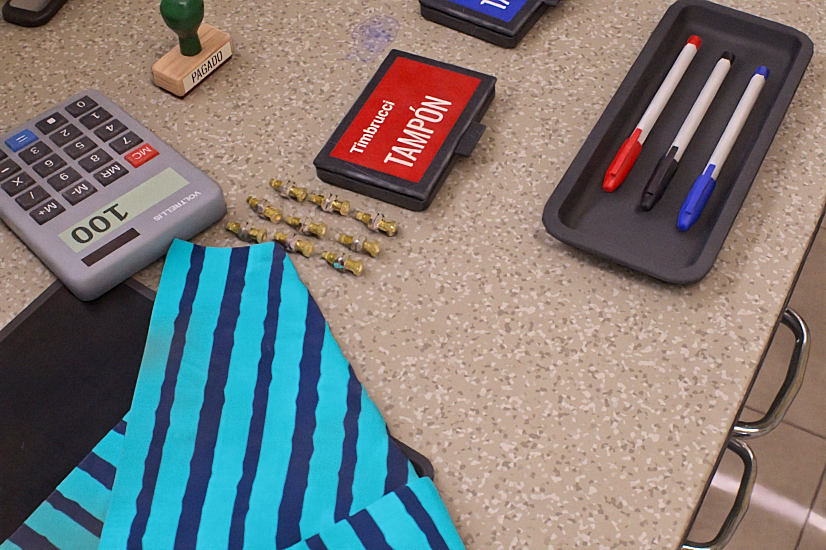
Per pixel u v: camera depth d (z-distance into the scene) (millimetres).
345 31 774
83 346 613
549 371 602
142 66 758
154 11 794
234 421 580
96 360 607
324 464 559
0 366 606
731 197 650
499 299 632
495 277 641
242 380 595
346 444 563
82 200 656
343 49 763
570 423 582
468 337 617
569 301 630
